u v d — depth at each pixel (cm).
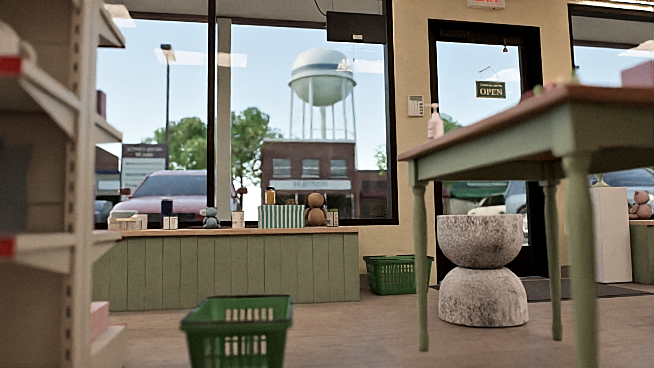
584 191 91.2
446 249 224.6
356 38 345.6
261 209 279.9
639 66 106.3
